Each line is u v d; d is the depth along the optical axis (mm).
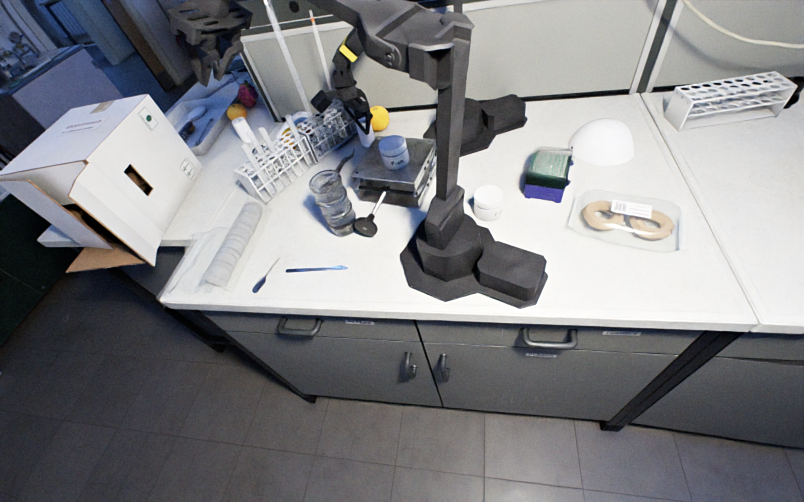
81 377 1794
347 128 1136
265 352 1084
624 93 1045
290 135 1002
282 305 751
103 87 2700
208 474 1408
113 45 5045
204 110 1409
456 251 661
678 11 863
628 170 841
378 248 811
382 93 1138
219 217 978
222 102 1424
